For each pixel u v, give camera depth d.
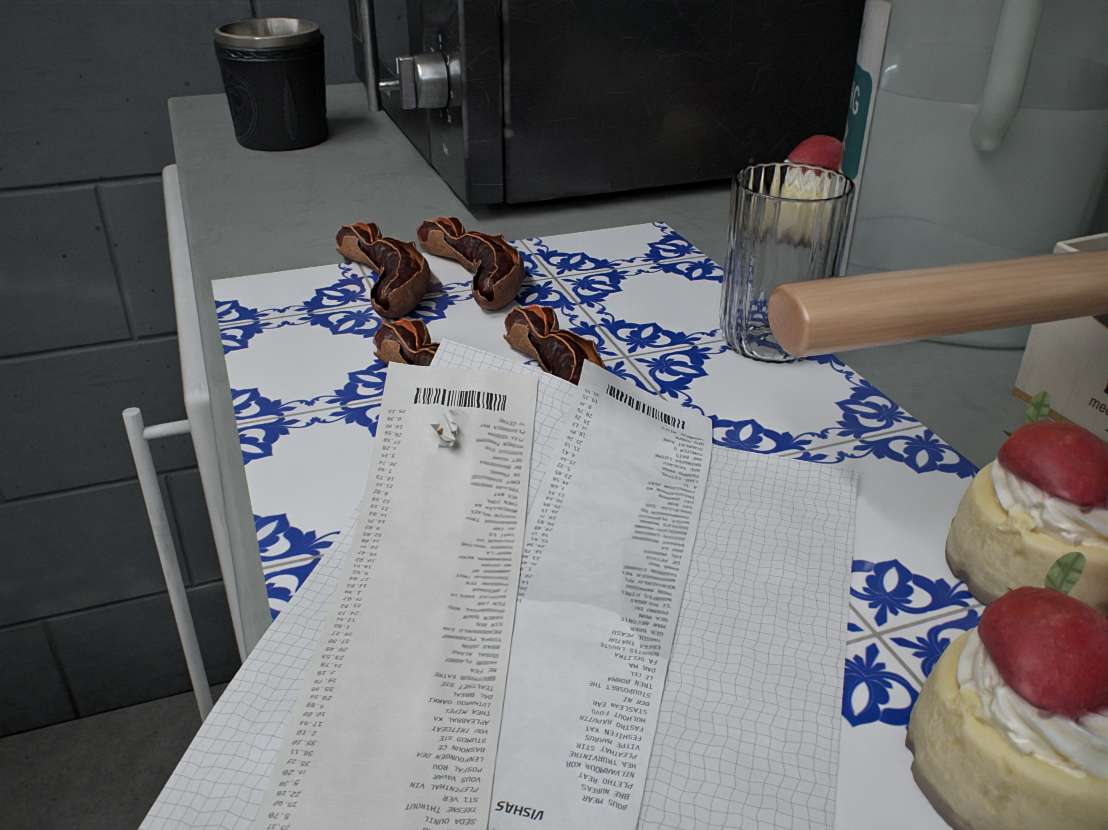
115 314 1.220
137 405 1.288
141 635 1.468
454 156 0.761
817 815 0.316
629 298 0.648
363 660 0.371
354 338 0.597
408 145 0.939
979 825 0.302
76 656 1.446
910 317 0.392
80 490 1.319
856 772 0.331
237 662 1.555
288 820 0.314
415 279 0.614
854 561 0.423
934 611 0.397
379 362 0.572
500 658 0.371
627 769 0.330
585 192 0.780
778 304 0.401
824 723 0.348
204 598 1.474
